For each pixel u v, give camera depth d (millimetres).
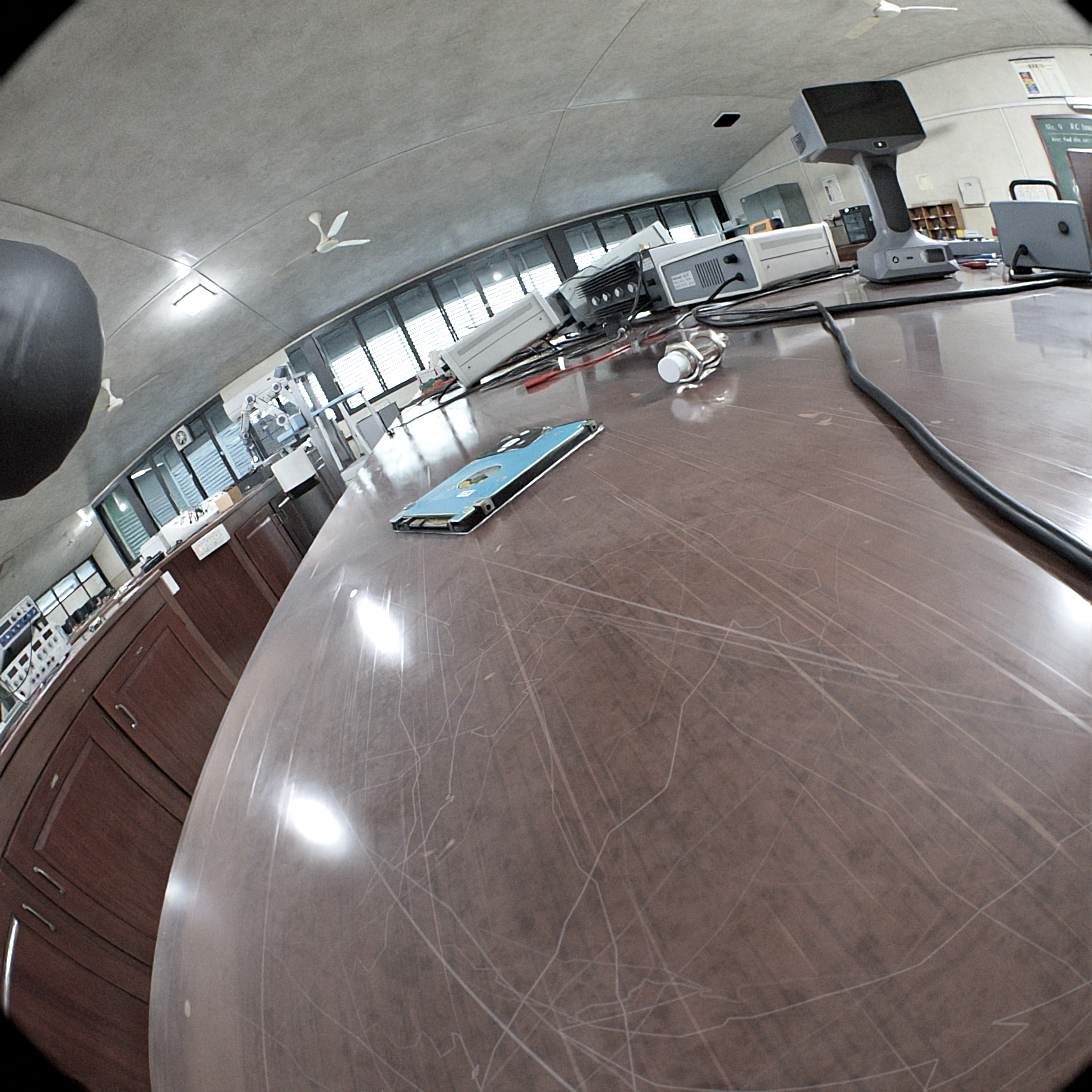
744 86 2908
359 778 81
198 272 2632
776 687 66
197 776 1036
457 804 69
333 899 56
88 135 502
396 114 2093
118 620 1002
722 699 69
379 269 4771
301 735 101
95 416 3175
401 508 256
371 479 406
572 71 2241
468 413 527
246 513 2221
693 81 2736
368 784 79
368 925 50
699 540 110
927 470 94
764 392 189
